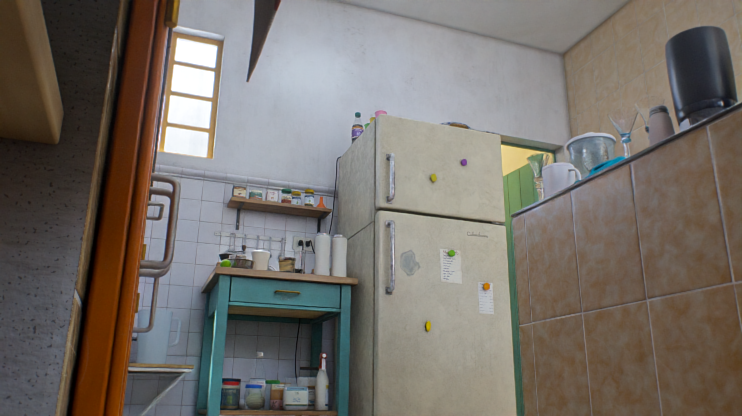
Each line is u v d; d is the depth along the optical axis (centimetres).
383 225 267.8
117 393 33.7
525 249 167.8
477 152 296.4
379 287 259.4
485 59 409.6
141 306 291.2
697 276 115.0
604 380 134.3
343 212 318.3
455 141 293.7
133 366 246.3
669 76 130.7
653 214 126.7
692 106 123.8
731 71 124.6
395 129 283.7
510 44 421.3
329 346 317.6
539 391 155.0
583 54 413.6
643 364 124.6
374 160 284.0
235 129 333.5
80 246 31.3
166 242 80.1
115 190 36.6
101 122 33.5
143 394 281.0
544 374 153.9
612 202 138.4
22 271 30.1
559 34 412.2
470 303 272.1
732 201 109.9
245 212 321.8
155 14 40.7
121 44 39.0
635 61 366.9
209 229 312.7
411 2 381.2
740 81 298.4
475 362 265.0
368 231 279.1
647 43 359.4
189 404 286.6
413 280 265.5
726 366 107.2
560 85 427.0
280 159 337.9
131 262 35.8
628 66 371.9
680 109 126.4
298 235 328.5
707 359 110.9
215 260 309.4
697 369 112.6
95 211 35.2
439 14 392.5
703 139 117.3
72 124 32.9
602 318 137.0
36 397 28.8
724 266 109.9
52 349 29.6
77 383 33.2
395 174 277.0
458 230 280.5
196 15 344.3
